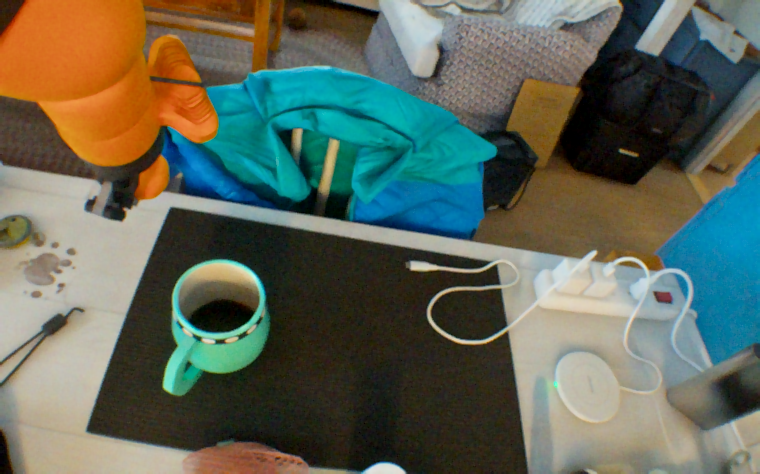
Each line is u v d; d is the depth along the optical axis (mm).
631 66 1795
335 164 696
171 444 379
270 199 649
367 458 418
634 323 621
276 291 515
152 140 315
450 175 632
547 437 476
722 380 474
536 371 531
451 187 635
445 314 551
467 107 1863
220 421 406
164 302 469
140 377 411
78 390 386
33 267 451
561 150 2300
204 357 377
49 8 125
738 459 506
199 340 360
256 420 416
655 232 2056
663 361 587
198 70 1980
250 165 590
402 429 445
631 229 2017
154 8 2270
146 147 313
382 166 599
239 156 591
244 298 459
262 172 594
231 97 558
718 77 2132
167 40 317
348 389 460
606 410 503
